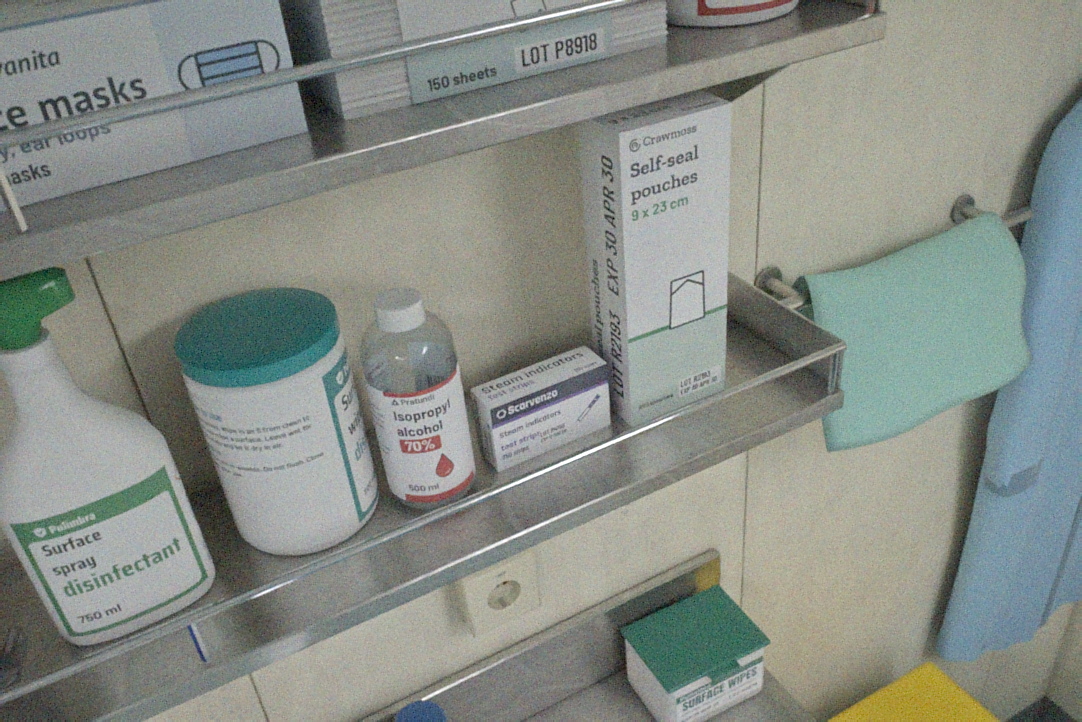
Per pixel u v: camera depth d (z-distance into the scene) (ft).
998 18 3.382
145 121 1.713
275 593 2.359
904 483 4.532
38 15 1.621
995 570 4.875
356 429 2.415
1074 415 4.474
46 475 2.009
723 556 4.094
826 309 3.265
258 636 2.250
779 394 2.864
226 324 2.304
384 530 2.514
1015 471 4.388
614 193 2.416
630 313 2.583
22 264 1.587
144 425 2.142
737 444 2.724
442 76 1.956
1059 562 5.122
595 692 3.933
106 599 2.201
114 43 1.632
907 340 3.316
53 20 1.580
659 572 3.928
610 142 2.348
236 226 2.407
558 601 3.701
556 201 2.838
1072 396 4.326
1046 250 3.762
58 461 2.013
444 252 2.734
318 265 2.564
